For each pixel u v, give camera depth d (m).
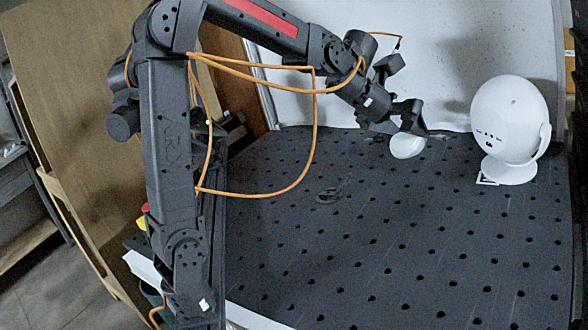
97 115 1.262
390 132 0.686
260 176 0.865
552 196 0.498
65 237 2.400
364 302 0.449
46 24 1.023
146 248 0.701
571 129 2.041
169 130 0.377
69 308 1.752
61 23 1.074
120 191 1.371
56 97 1.107
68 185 1.176
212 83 1.736
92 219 1.266
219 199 0.748
